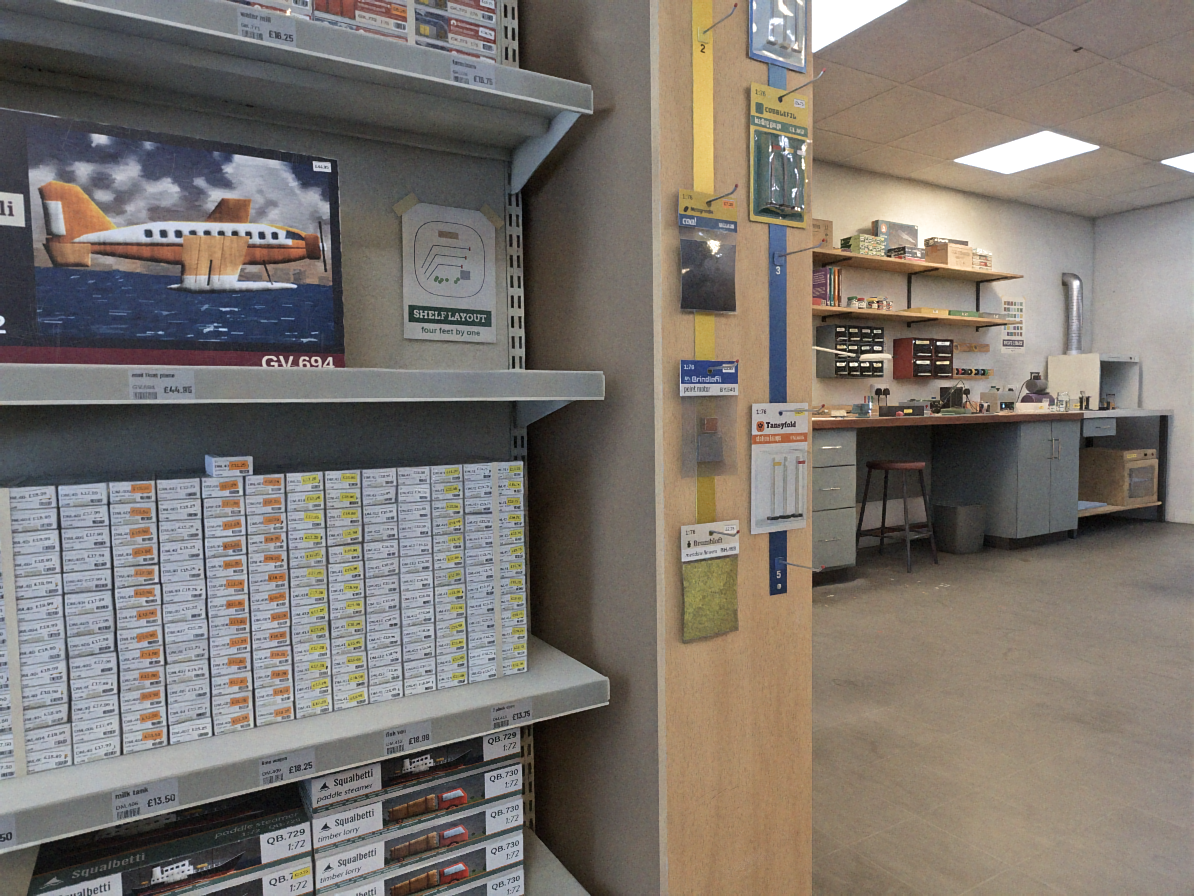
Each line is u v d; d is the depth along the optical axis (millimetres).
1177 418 5751
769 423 1108
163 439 1068
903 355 4957
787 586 1150
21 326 793
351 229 1184
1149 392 5905
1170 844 1593
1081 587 3804
